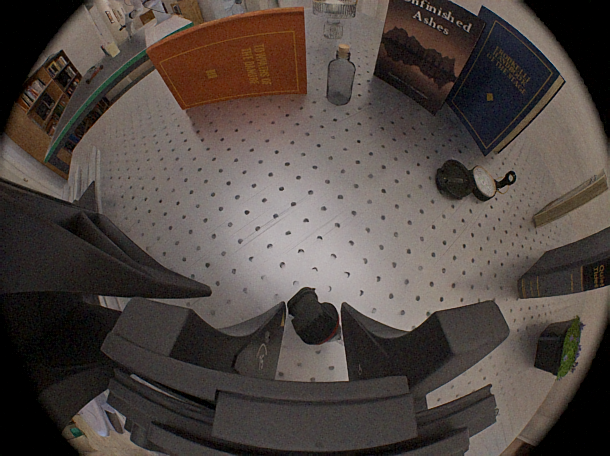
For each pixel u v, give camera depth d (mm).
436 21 133
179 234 242
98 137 324
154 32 660
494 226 229
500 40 95
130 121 318
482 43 132
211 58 211
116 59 625
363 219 238
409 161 257
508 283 205
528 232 222
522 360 162
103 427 267
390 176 252
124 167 281
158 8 620
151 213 252
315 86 301
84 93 557
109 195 267
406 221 236
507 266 211
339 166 257
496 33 91
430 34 160
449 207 238
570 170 191
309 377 194
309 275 224
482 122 231
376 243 230
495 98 178
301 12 152
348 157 260
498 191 235
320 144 267
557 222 221
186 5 1180
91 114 1297
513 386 149
